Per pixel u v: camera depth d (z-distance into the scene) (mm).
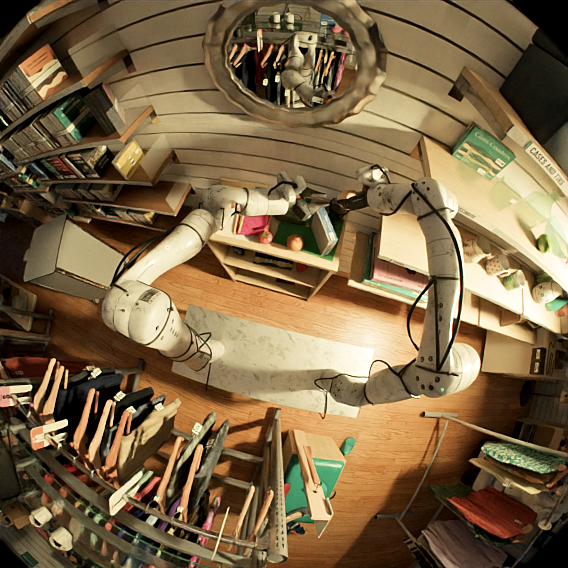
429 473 1355
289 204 543
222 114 583
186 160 861
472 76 180
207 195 451
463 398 1530
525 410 1402
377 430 1506
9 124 290
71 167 679
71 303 1738
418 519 1190
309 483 776
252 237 945
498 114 154
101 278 1402
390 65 290
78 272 1141
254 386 932
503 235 387
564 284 353
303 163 747
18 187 891
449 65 213
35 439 313
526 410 1400
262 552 431
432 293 311
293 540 1210
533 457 411
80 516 335
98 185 922
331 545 1172
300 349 970
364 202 509
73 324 1688
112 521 438
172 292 1769
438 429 1472
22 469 321
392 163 604
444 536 543
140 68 373
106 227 1928
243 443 1494
